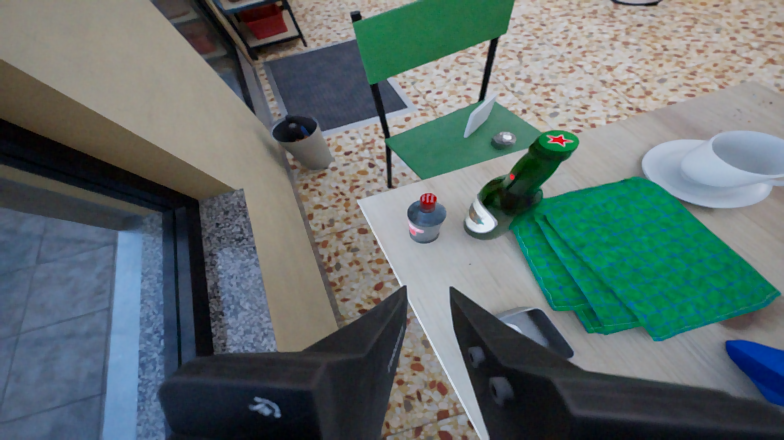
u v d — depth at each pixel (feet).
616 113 4.279
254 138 3.380
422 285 1.100
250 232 1.998
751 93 1.370
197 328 1.592
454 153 2.488
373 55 1.824
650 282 0.920
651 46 4.921
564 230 1.033
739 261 0.934
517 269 1.087
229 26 5.382
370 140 4.607
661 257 0.954
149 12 2.268
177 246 1.856
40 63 1.097
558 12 5.748
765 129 1.262
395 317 0.290
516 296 1.040
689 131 1.304
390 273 3.464
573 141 0.515
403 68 2.014
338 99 5.188
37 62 1.086
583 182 1.239
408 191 1.325
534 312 0.952
